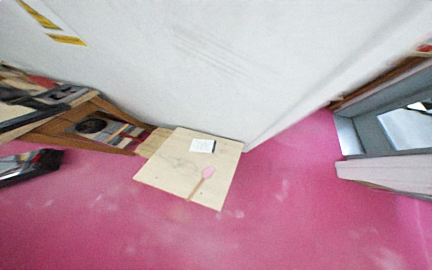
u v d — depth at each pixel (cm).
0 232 79.8
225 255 73.6
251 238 78.7
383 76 106.9
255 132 62.2
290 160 114.7
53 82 64.4
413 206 90.9
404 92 103.7
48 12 27.5
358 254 74.3
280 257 73.2
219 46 23.6
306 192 96.7
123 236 78.9
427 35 14.0
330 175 105.7
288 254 74.1
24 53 52.4
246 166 110.5
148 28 24.4
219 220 84.7
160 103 62.2
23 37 40.7
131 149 121.3
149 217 85.5
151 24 23.4
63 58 46.6
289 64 23.0
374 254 74.3
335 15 15.3
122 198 93.1
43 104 48.5
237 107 43.7
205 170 68.8
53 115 52.5
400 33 14.4
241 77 29.6
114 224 82.9
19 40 43.3
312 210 88.9
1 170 87.4
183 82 38.6
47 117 51.6
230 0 16.8
